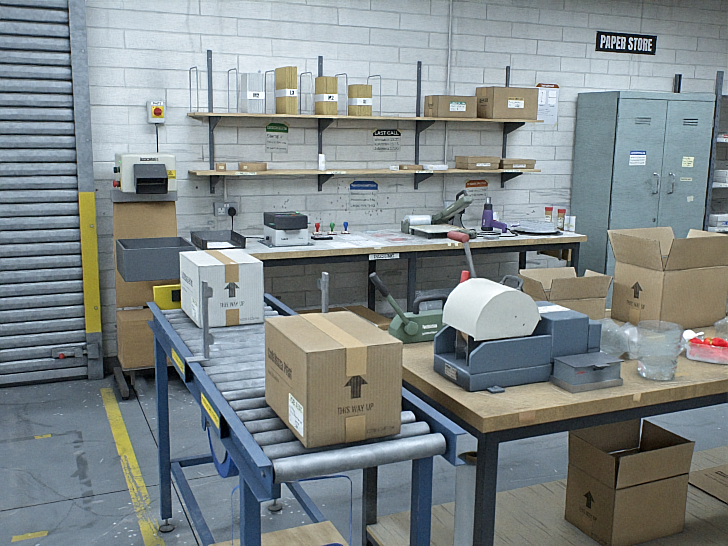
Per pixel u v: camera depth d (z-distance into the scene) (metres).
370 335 1.778
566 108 5.853
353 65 5.110
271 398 1.909
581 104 5.801
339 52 5.056
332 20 4.999
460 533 2.190
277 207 5.074
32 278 4.492
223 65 4.771
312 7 4.931
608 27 5.876
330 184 5.195
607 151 5.574
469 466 2.141
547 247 5.127
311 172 4.846
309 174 5.122
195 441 3.824
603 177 5.629
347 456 1.666
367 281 5.437
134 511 3.126
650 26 6.034
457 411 1.935
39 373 4.600
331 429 1.694
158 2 4.555
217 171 4.682
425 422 1.842
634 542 2.513
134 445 3.765
